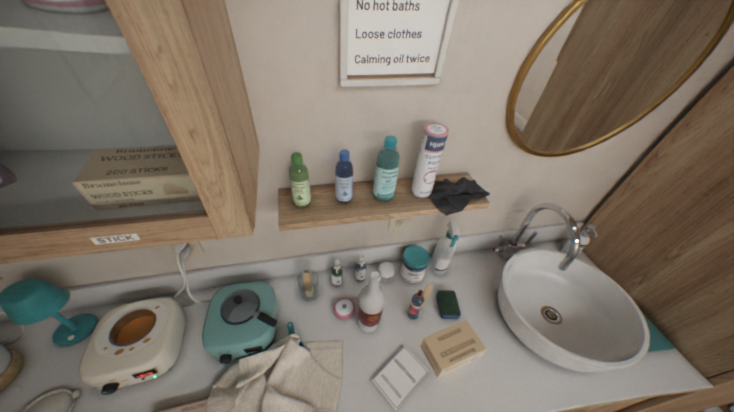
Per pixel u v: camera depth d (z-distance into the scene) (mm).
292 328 1004
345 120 786
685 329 1062
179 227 531
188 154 441
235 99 549
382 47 678
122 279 1028
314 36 642
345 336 1029
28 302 841
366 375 951
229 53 550
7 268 908
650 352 1074
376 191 858
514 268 1180
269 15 604
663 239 1080
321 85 713
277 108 730
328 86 718
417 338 1039
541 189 1148
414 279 1165
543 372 997
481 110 851
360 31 648
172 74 369
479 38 716
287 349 941
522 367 1002
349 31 643
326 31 640
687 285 1039
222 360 900
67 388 906
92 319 1022
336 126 793
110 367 849
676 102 983
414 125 839
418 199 893
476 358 1001
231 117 497
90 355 868
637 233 1151
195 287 1106
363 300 925
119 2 321
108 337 900
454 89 790
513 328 1021
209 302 1088
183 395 896
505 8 685
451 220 1171
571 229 974
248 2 585
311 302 1107
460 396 930
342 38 640
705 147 963
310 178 893
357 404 898
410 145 883
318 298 1119
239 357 946
